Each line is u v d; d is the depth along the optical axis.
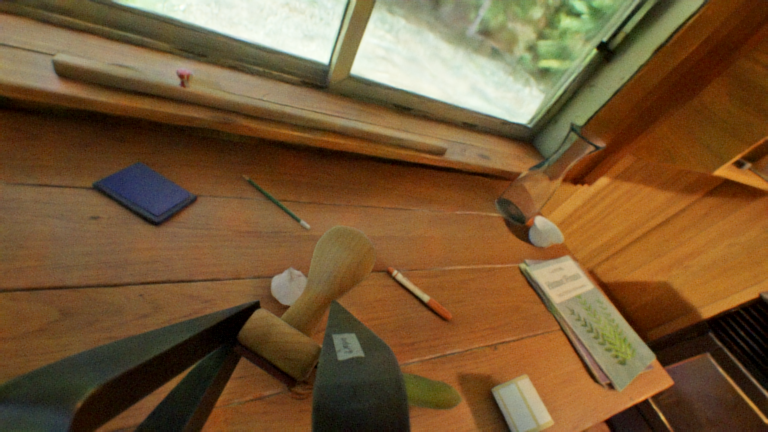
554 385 0.552
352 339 0.091
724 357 1.155
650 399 1.332
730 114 0.909
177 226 0.459
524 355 0.568
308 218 0.571
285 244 0.514
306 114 0.596
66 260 0.375
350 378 0.069
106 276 0.381
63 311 0.343
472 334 0.551
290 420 0.362
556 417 0.510
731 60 0.801
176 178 0.512
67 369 0.073
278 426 0.353
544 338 0.618
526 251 0.795
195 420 0.099
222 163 0.573
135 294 0.381
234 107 0.544
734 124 0.901
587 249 1.908
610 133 0.892
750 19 0.710
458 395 0.421
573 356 0.618
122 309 0.366
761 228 1.591
